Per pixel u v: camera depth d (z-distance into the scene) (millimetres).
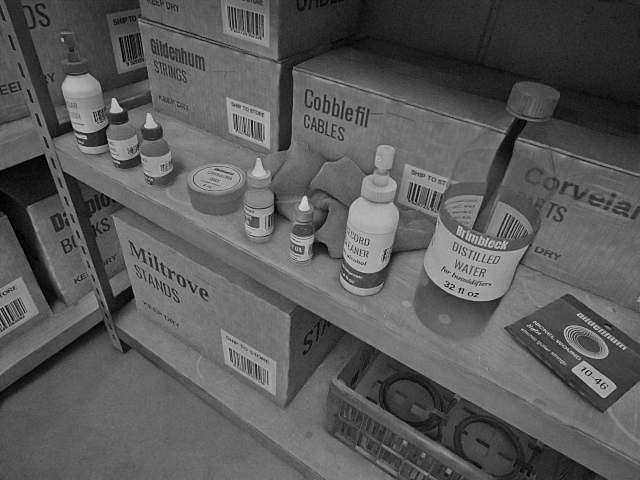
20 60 625
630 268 498
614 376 432
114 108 617
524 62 669
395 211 454
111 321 978
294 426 841
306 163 623
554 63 648
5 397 946
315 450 810
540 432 428
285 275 532
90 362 1027
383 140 594
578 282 541
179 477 850
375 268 480
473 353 458
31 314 952
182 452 887
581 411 416
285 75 652
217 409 890
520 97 333
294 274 528
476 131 520
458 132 534
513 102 340
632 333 495
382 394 887
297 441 820
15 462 848
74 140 731
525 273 560
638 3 566
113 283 1086
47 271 977
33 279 923
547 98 325
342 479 774
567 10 608
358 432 758
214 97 733
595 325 489
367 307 496
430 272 442
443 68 655
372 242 455
